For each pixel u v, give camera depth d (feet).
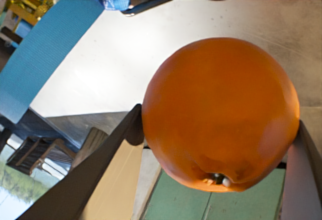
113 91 0.925
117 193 0.285
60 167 21.237
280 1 0.365
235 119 0.218
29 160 11.348
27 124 13.531
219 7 0.447
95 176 0.241
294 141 0.278
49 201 0.222
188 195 7.046
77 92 1.048
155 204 7.524
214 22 0.488
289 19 0.388
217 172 0.235
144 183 8.017
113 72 0.816
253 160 0.223
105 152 0.265
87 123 9.457
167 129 0.251
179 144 0.246
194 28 0.527
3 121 15.876
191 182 0.270
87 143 9.191
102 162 0.254
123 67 0.771
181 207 6.953
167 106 0.246
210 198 6.586
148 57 0.684
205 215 6.385
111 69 0.805
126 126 0.294
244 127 0.218
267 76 0.218
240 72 0.217
